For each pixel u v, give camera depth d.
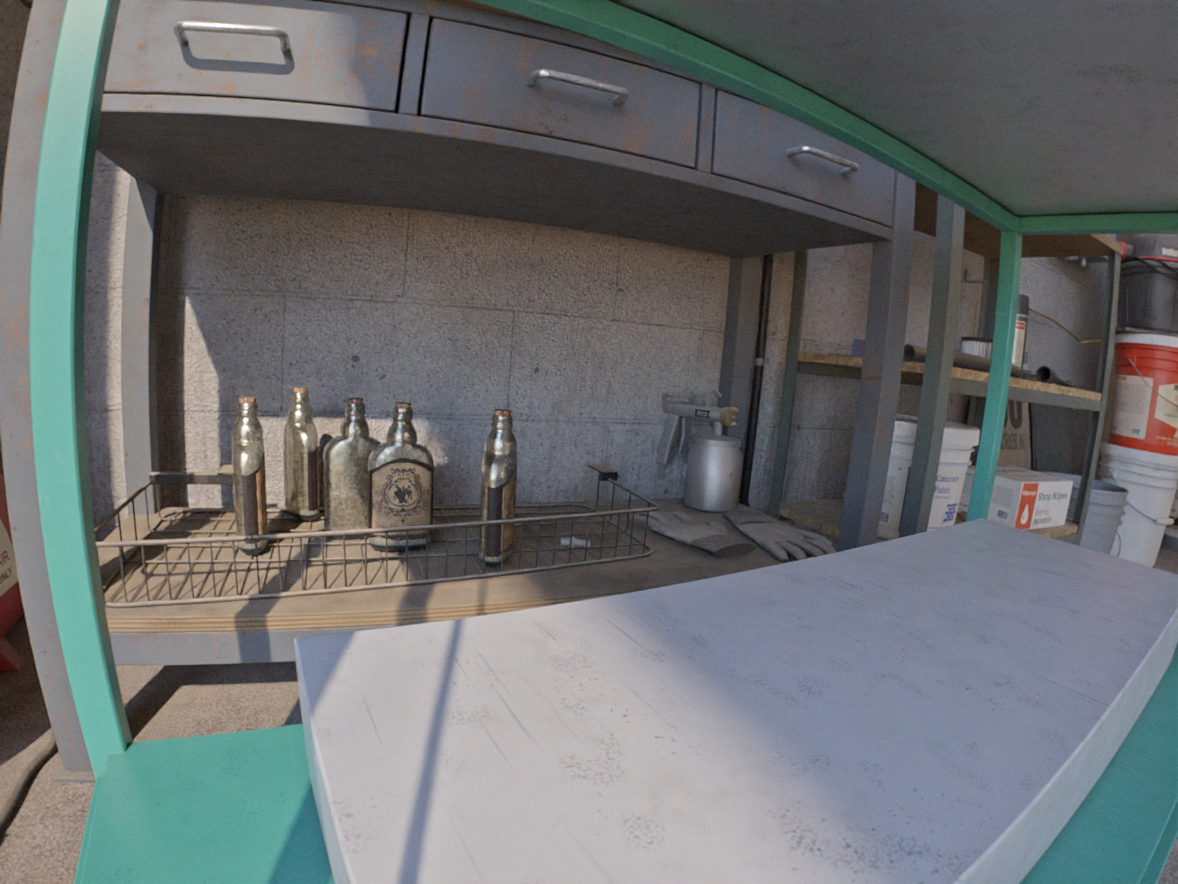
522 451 1.154
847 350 1.435
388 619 0.624
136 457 0.797
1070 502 1.361
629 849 0.189
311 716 0.247
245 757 0.336
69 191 0.251
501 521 0.734
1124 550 1.516
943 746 0.247
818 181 0.738
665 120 0.640
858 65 0.433
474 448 1.117
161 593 0.577
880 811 0.207
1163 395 1.409
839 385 1.444
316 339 0.972
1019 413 1.721
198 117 0.469
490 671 0.305
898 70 0.426
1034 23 0.307
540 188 0.749
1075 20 0.287
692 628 0.374
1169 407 1.404
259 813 0.291
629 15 0.395
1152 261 1.368
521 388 1.131
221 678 0.756
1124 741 0.372
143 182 0.729
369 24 0.502
